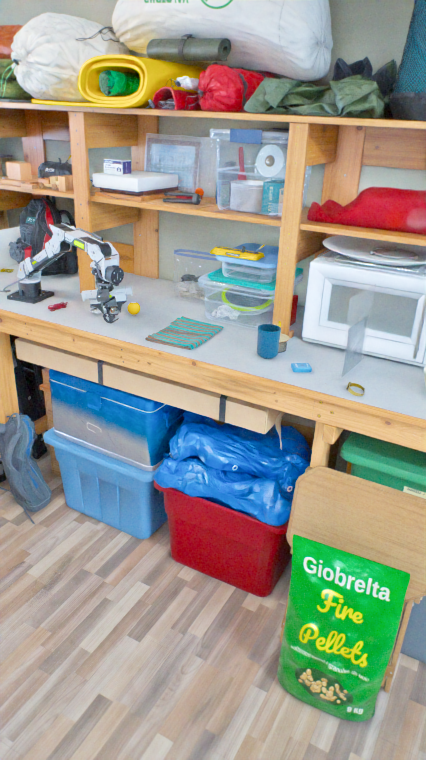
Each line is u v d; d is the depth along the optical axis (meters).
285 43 1.813
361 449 1.845
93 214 2.408
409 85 1.669
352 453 1.819
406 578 1.659
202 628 2.122
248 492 2.066
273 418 1.989
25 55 2.109
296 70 1.934
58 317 2.228
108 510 2.564
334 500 1.833
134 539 2.543
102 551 2.467
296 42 1.803
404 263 1.798
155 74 1.961
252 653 2.033
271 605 2.234
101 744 1.723
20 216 2.719
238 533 2.155
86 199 2.319
